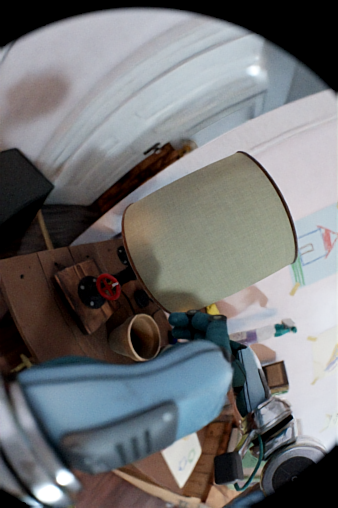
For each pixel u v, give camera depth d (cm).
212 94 69.3
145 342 40.9
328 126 20.2
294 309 42.3
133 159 123.4
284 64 37.5
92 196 153.4
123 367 5.4
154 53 37.3
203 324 10.5
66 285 33.2
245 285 17.7
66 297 32.5
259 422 9.4
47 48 23.2
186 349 6.1
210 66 44.9
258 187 12.2
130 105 66.7
